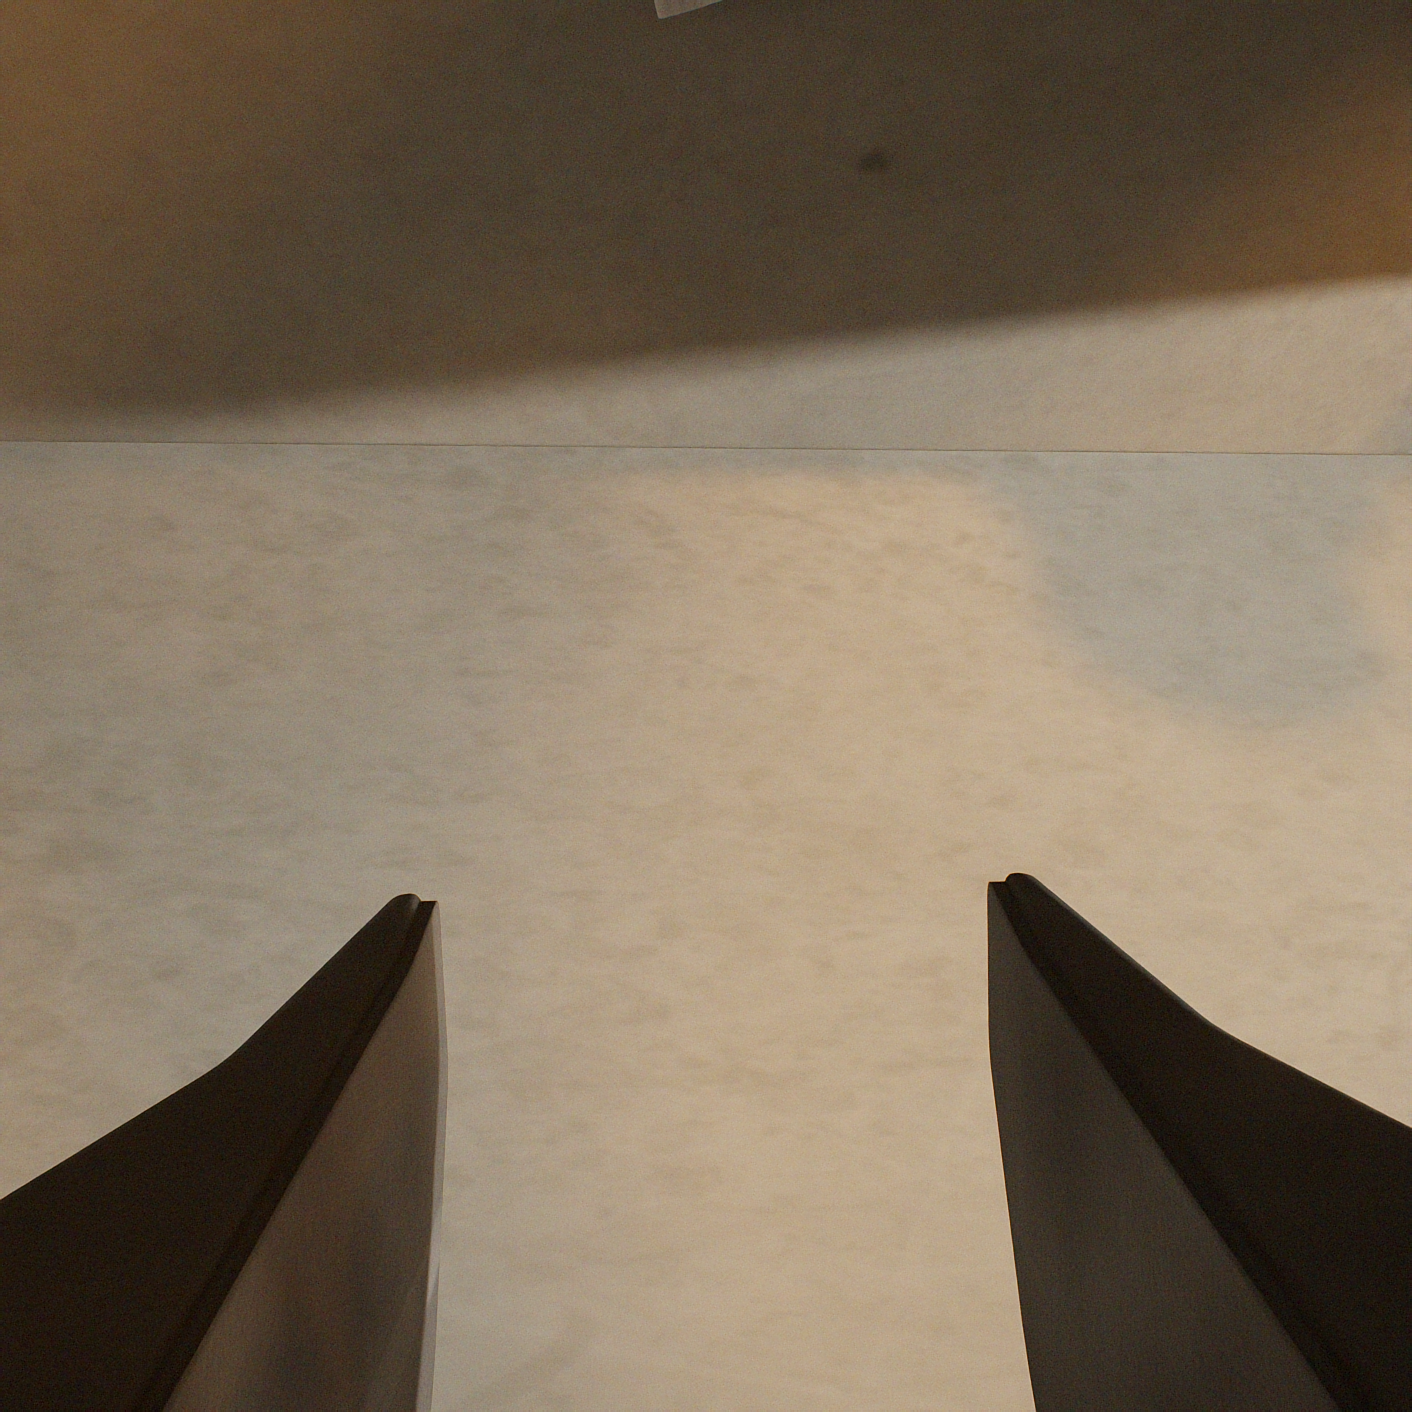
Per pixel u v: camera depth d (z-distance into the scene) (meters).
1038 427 0.382
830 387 0.364
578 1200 0.399
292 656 0.453
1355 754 0.493
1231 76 0.316
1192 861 0.468
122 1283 0.081
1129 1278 0.097
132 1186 0.089
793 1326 0.394
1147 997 0.107
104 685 0.441
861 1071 0.425
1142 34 0.307
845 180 0.323
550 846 0.440
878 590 0.493
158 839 0.424
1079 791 0.473
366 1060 0.105
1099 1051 0.102
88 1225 0.086
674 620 0.477
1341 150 0.333
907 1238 0.408
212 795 0.431
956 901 0.451
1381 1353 0.073
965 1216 0.412
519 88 0.299
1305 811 0.482
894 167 0.322
